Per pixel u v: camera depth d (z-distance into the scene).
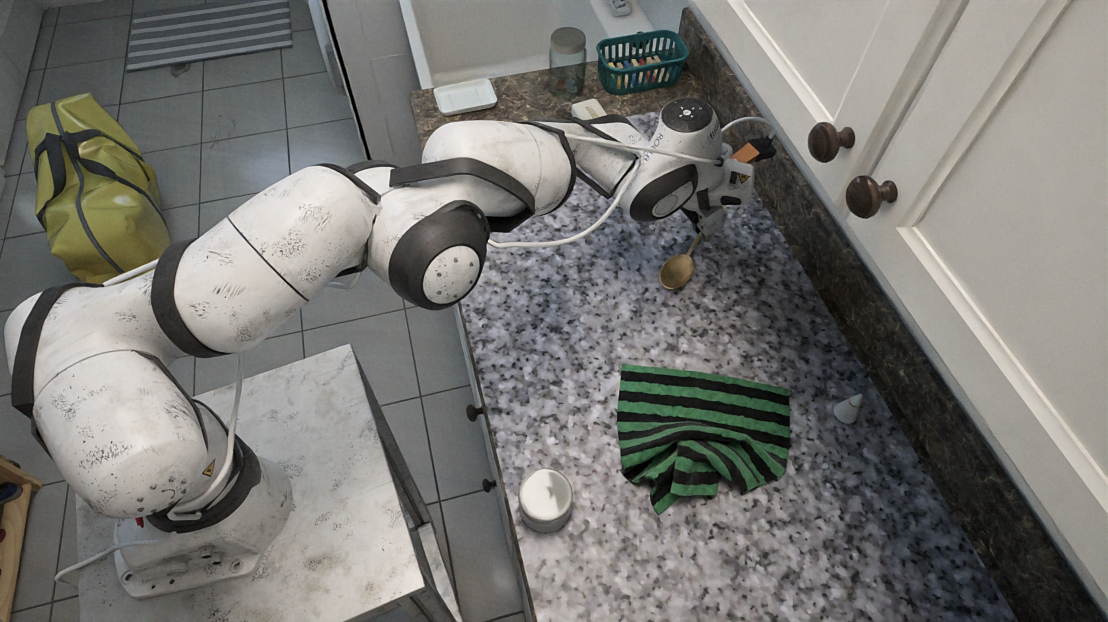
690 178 0.934
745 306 1.130
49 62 2.961
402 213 0.680
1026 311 0.407
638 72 1.399
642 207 0.938
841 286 1.102
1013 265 0.409
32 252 2.356
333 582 0.844
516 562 1.413
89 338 0.594
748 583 0.882
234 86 2.875
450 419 2.003
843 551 0.905
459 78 2.067
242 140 2.683
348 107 2.798
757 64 0.630
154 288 0.593
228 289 0.598
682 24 1.470
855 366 1.066
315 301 2.242
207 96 2.834
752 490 0.952
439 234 0.659
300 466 0.930
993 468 0.869
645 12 1.708
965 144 0.421
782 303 1.134
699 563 0.896
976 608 0.865
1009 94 0.387
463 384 2.069
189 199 2.501
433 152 0.717
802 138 0.585
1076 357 0.381
